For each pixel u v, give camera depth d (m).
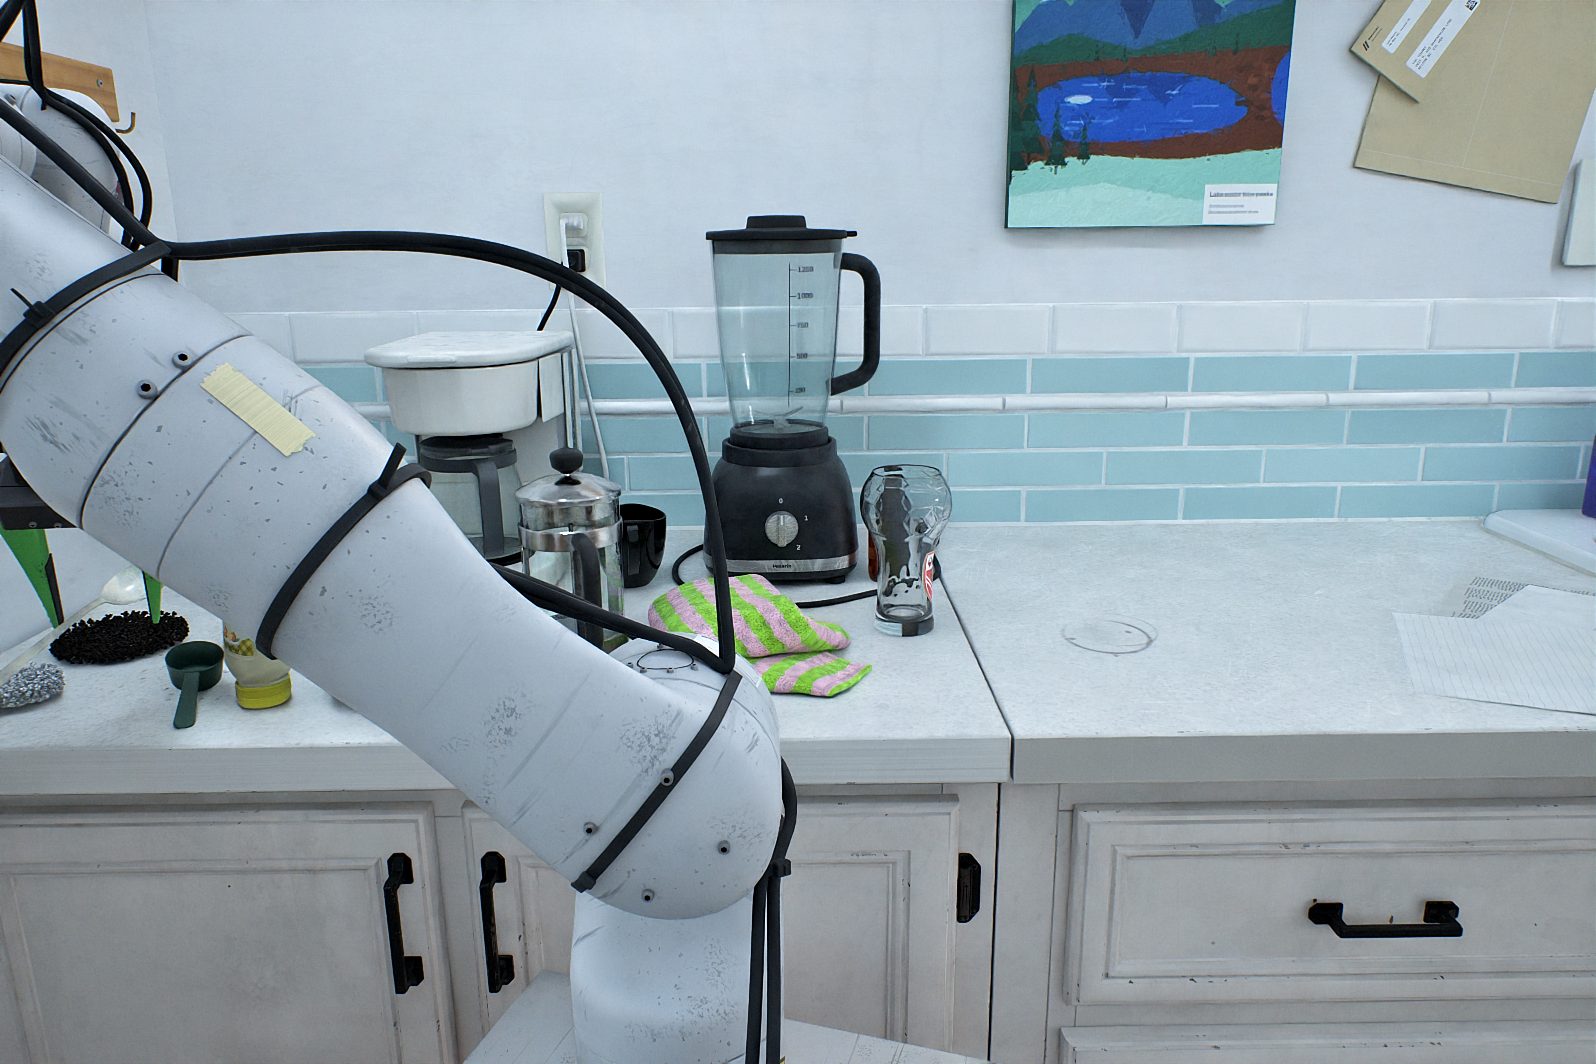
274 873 0.907
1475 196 1.367
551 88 1.329
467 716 0.399
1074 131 1.325
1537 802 0.904
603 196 1.360
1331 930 0.930
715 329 1.391
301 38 1.313
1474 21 1.305
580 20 1.310
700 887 0.417
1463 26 1.306
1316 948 0.934
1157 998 0.936
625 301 1.392
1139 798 0.912
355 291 1.387
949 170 1.355
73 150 0.656
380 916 0.913
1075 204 1.346
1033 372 1.407
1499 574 1.229
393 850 0.897
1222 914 0.925
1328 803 0.907
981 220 1.370
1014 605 1.145
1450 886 0.920
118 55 1.252
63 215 0.393
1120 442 1.431
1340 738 0.851
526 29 1.312
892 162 1.352
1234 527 1.435
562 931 0.926
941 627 1.084
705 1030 0.450
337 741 0.852
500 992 0.931
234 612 0.396
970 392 1.414
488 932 0.882
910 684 0.948
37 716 0.904
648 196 1.361
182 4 1.303
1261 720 0.870
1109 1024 0.966
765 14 1.310
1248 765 0.856
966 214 1.368
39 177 0.655
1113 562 1.290
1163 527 1.439
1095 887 0.909
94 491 0.376
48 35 1.132
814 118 1.339
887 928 0.926
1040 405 1.413
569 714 0.401
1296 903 0.923
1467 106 1.336
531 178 1.355
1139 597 1.166
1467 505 1.454
